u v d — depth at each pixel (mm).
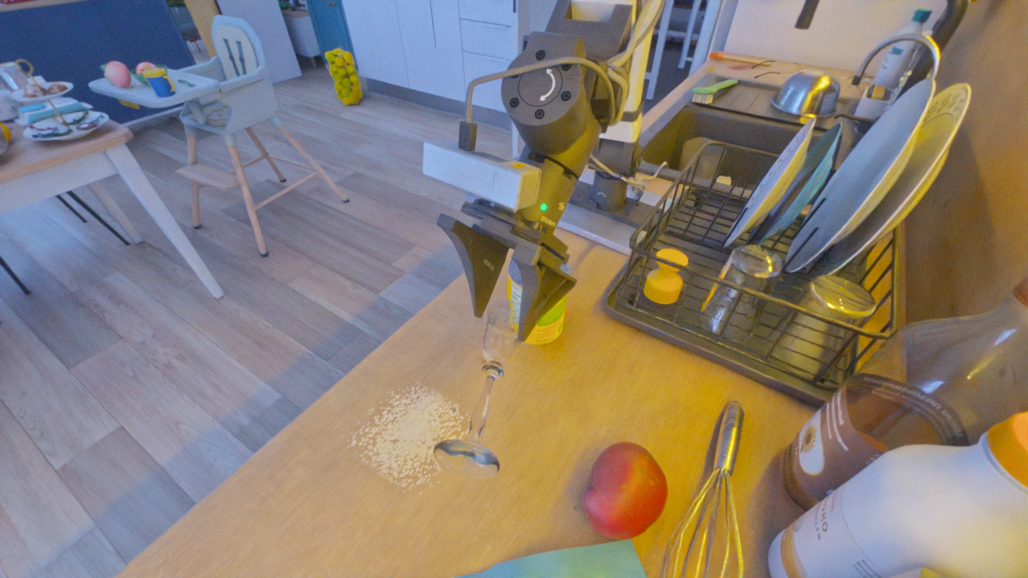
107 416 1490
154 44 3019
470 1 2786
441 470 443
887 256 705
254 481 434
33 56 2579
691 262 648
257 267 2078
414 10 3059
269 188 2624
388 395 508
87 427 1459
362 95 3669
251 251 2169
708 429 478
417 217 2399
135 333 1767
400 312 1861
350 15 3411
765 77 1379
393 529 402
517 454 456
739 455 456
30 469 1353
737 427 454
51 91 1306
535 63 280
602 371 535
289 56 4032
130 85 1751
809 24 810
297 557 385
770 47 1514
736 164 1194
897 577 239
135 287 1970
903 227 762
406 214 2421
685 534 400
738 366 520
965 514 226
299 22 4008
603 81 304
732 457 427
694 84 1326
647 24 530
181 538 396
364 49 3543
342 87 3528
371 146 3057
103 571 1152
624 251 704
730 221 771
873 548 266
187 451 1398
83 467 1358
